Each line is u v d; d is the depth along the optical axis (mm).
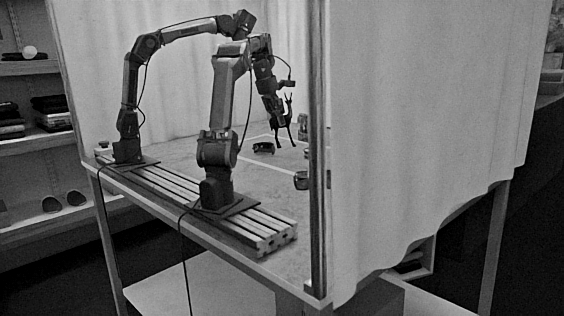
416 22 629
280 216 870
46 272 2347
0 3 2108
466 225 2181
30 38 2232
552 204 2946
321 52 526
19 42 2189
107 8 1512
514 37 979
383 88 610
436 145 775
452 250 2263
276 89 1283
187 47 1775
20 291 2171
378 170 657
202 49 1844
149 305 1646
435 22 689
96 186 1559
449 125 813
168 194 1030
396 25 583
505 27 899
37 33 2250
